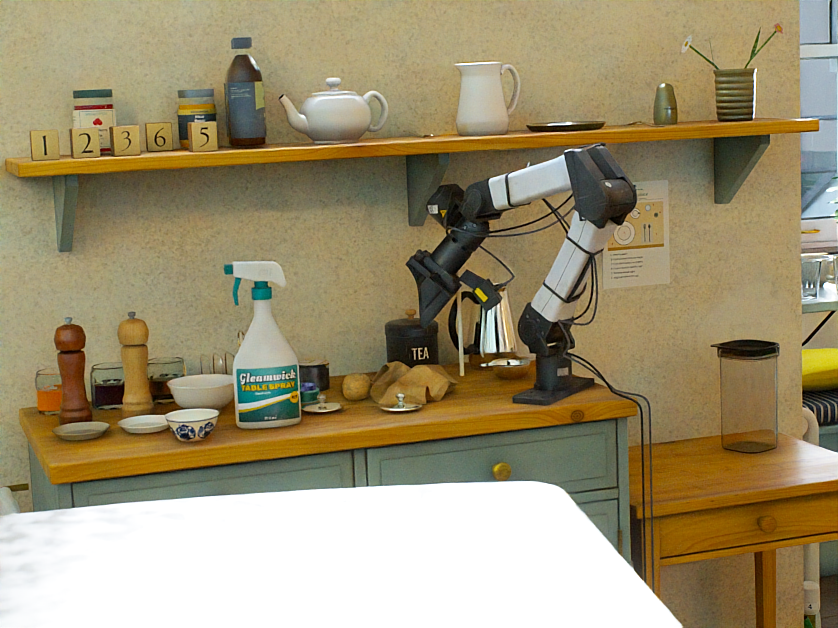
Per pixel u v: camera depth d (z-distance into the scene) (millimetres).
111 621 1343
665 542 2834
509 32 3096
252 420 2586
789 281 3369
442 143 2829
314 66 2977
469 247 2841
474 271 3132
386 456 2598
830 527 2945
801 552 3461
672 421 3317
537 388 2764
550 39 3125
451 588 1393
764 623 3332
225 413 2727
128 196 2893
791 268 3367
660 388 3299
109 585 1441
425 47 3043
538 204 3159
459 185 3100
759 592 3334
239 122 2759
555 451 2694
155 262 2924
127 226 2899
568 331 2784
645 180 3230
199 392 2678
